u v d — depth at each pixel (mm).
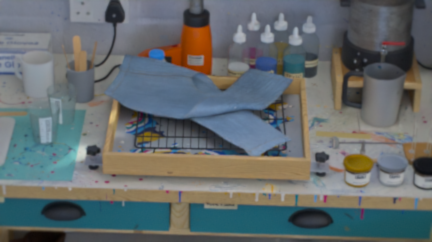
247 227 2904
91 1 3258
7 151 2898
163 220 2901
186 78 3071
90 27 3347
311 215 2865
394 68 3049
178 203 2898
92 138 2991
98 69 3298
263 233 2912
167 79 3080
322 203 2813
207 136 2943
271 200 2813
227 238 3675
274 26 3331
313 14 3310
